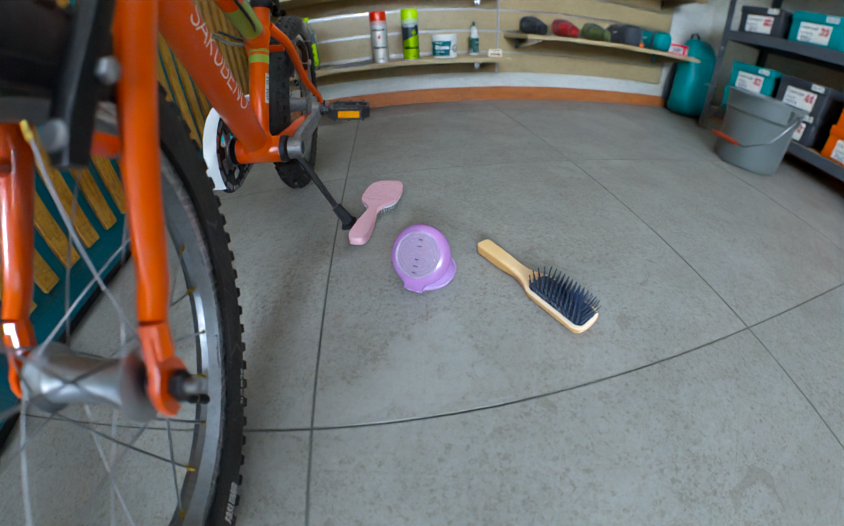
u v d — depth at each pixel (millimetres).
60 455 221
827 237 491
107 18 72
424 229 408
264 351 366
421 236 412
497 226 559
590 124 1109
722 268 437
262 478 245
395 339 378
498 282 447
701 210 590
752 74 883
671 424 260
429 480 249
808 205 619
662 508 200
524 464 254
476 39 1185
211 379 246
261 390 322
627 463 239
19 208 97
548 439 270
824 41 551
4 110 61
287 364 351
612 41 1180
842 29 476
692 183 701
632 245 500
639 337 352
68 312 121
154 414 124
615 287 424
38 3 56
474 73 1372
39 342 293
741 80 943
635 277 437
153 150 116
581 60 1349
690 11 1179
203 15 759
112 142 98
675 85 1339
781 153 703
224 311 274
